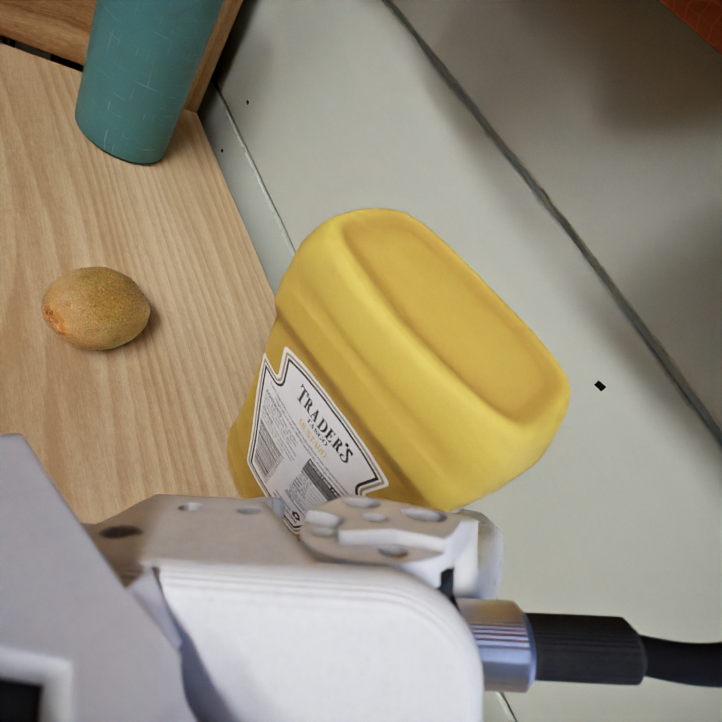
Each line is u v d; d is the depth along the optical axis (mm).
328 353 88
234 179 445
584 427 218
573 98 210
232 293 336
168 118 326
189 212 356
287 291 97
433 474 81
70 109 334
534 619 56
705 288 179
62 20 336
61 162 300
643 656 52
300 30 355
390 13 288
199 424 259
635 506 203
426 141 274
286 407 115
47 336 231
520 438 72
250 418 138
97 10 271
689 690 191
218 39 398
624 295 201
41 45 345
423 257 96
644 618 203
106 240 289
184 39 279
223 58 447
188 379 271
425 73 271
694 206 179
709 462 182
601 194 205
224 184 408
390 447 85
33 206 268
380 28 295
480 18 242
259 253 420
